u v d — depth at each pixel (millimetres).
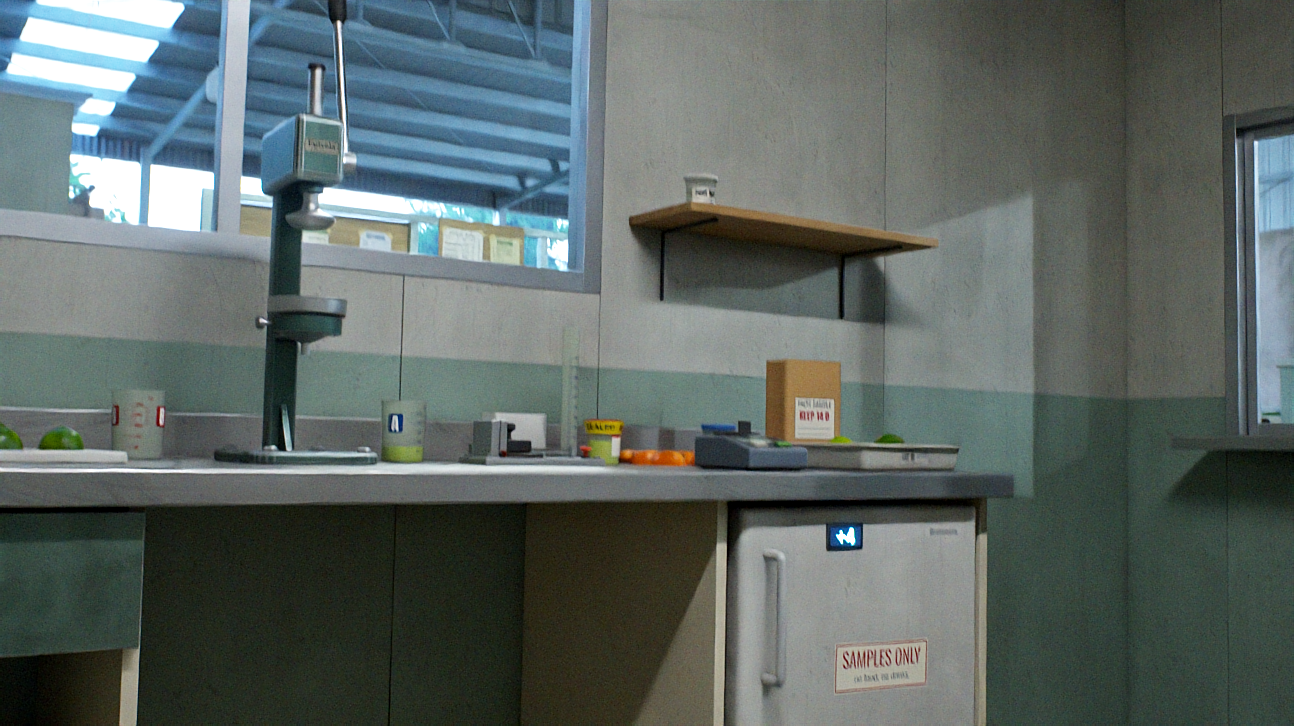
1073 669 3115
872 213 2796
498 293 2262
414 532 2151
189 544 1940
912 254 2861
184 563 1935
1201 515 3091
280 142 1746
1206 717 3048
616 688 1987
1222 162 3096
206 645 1948
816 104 2717
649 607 1922
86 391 1867
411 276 2169
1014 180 3073
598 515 2061
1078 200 3210
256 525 2000
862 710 1912
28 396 1822
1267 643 2932
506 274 2271
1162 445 3192
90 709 1468
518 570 2259
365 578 2098
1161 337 3212
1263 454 2967
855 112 2781
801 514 1861
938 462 2113
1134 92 3319
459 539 2197
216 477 1358
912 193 2870
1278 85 2985
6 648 1260
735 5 2602
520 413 2276
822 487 1847
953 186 2948
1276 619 2917
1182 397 3153
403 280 2164
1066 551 3120
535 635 2214
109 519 1320
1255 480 2980
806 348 2668
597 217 2386
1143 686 3198
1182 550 3129
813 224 2416
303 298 1669
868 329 2773
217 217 1999
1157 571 3183
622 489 1651
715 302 2537
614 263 2405
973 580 2063
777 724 1817
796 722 1838
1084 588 3153
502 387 2258
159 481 1325
